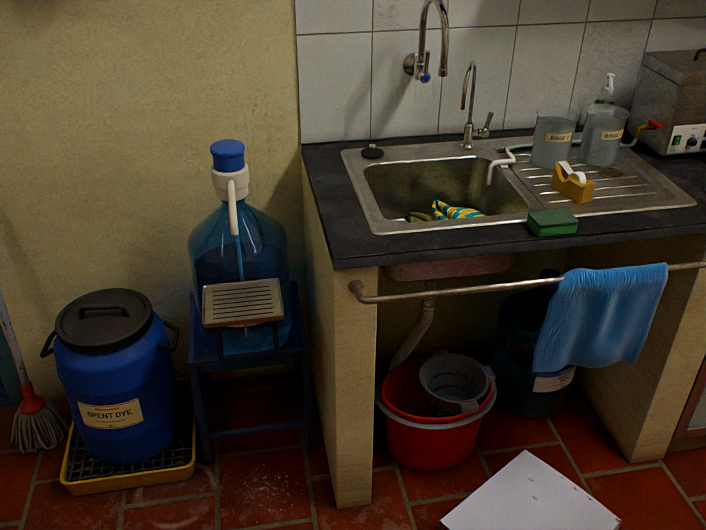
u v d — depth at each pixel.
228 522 1.837
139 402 1.806
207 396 2.089
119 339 1.704
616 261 1.968
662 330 1.777
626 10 1.819
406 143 1.873
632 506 1.885
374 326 1.519
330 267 1.450
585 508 1.770
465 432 1.917
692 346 1.760
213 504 1.885
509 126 1.951
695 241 1.611
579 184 1.575
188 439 2.073
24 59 1.616
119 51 1.646
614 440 2.081
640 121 1.849
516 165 1.766
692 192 1.633
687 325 1.711
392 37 1.743
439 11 1.509
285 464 2.003
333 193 1.621
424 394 2.109
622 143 1.870
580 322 1.533
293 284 2.074
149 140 1.785
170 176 1.853
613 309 1.525
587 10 1.799
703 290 1.650
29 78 1.642
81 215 1.869
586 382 2.223
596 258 2.080
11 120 1.690
